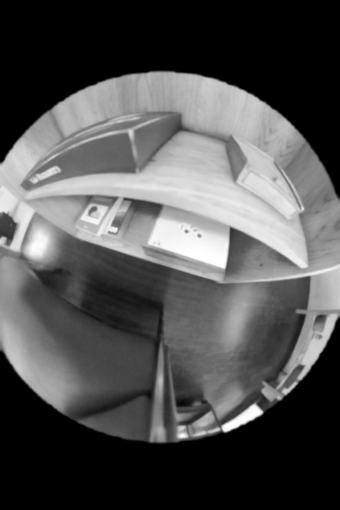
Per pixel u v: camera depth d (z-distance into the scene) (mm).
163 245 322
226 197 91
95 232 365
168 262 437
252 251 276
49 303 128
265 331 407
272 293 465
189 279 498
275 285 475
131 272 506
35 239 562
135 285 492
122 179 96
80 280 495
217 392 301
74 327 112
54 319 100
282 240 81
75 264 513
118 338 140
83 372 53
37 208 202
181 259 334
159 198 101
